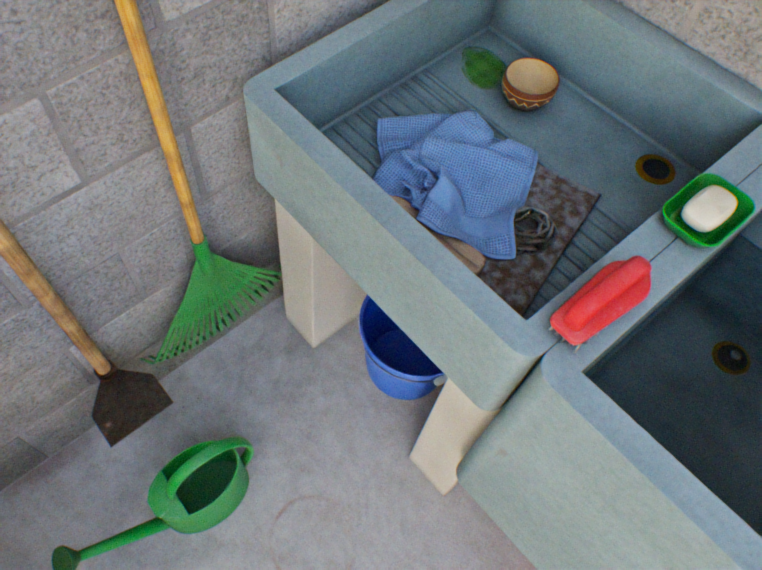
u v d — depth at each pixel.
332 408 1.691
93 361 1.327
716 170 0.930
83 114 0.946
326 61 1.062
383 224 0.889
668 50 1.058
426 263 0.857
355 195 0.915
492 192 1.098
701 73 1.030
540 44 1.250
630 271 0.749
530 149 1.138
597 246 1.057
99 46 0.883
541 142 1.171
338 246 1.062
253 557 1.511
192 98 1.068
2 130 0.877
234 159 1.261
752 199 0.904
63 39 0.840
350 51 1.085
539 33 1.237
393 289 0.980
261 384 1.727
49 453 1.619
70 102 0.916
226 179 1.290
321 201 1.012
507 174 1.107
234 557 1.512
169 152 1.030
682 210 0.867
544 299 1.009
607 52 1.141
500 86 1.244
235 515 1.559
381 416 1.679
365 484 1.592
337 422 1.672
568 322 0.760
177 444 1.648
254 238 1.528
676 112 1.099
